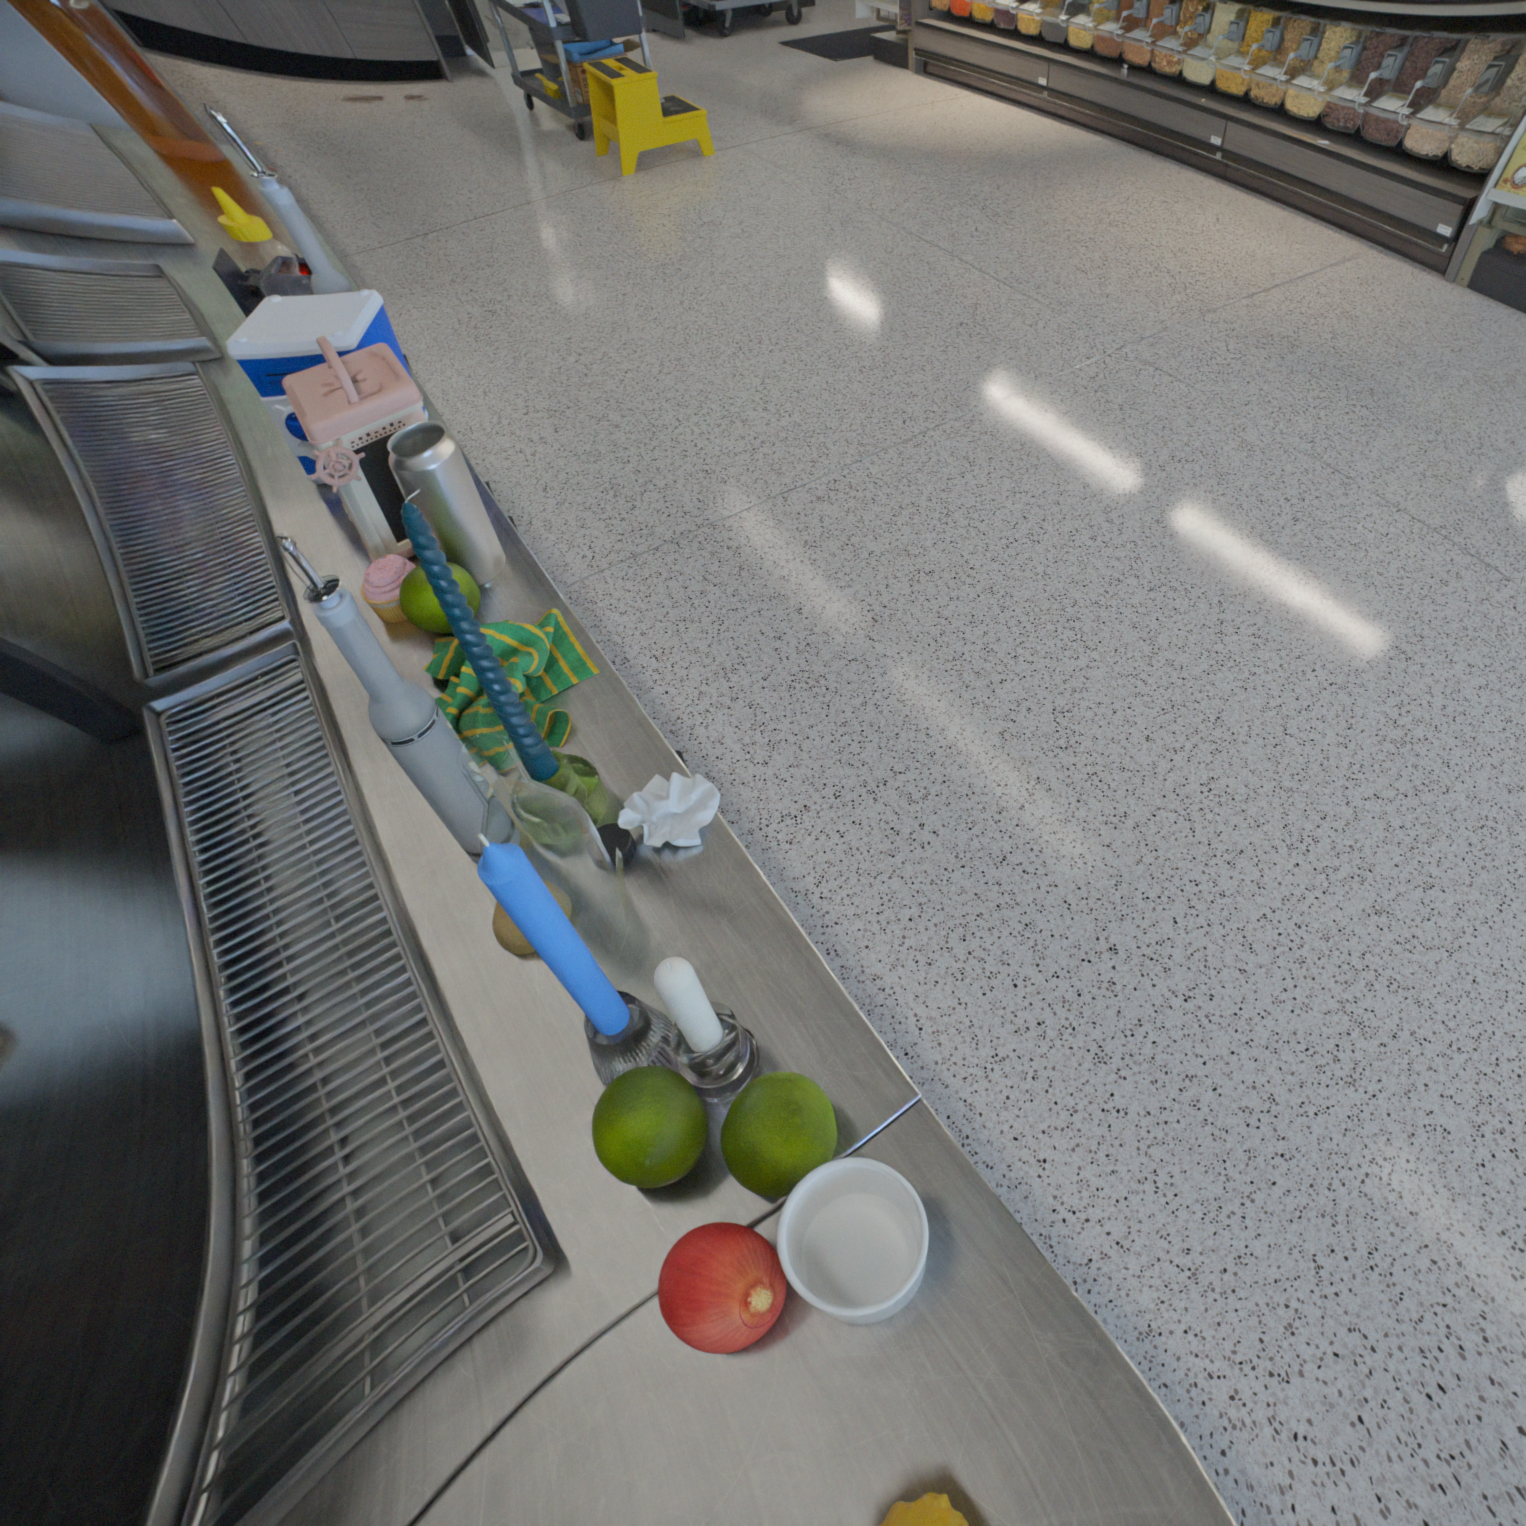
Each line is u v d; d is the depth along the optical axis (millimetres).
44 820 716
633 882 685
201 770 723
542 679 819
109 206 1467
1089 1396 470
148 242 1450
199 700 777
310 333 903
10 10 2568
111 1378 500
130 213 1467
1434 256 3538
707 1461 453
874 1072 593
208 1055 561
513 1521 448
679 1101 521
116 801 726
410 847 701
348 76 5231
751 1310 440
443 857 696
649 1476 451
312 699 777
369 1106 562
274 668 813
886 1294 495
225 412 1116
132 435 1060
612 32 4125
